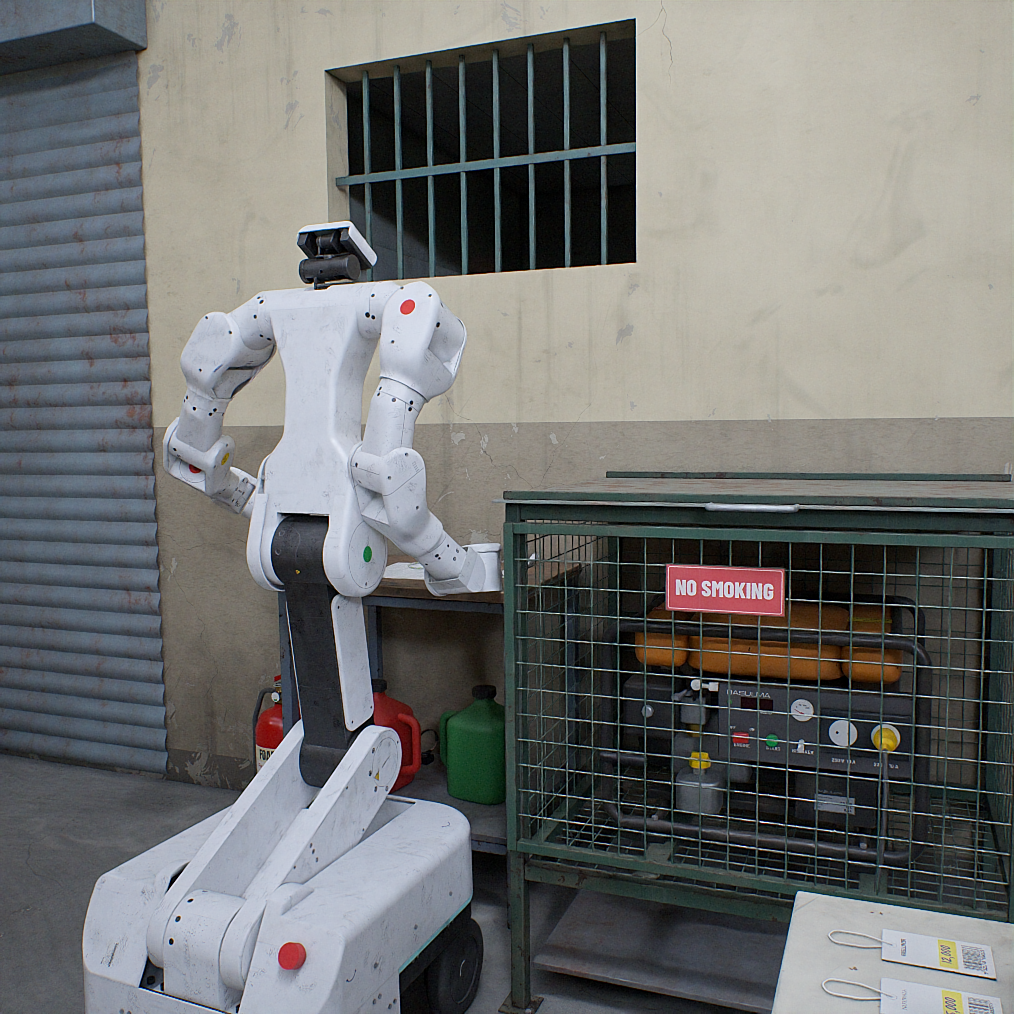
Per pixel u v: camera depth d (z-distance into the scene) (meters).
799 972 0.692
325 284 1.826
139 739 3.197
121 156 3.023
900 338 2.265
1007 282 2.173
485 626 2.718
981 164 2.172
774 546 2.411
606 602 2.583
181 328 3.010
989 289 2.188
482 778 2.385
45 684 3.330
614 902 2.174
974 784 2.288
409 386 1.671
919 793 1.785
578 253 5.318
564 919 2.102
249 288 2.907
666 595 1.717
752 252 2.369
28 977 2.045
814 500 1.618
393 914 1.616
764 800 2.032
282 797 1.851
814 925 0.756
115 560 3.169
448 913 1.795
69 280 3.138
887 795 1.690
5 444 3.302
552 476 2.608
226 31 2.860
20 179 3.194
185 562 3.082
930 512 1.564
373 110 3.889
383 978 1.589
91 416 3.155
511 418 2.636
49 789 3.114
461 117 2.667
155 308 3.040
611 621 2.519
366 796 1.833
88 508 3.194
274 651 2.986
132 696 3.191
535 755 2.696
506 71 3.483
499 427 2.651
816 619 1.989
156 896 1.637
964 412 2.228
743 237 2.374
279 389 2.898
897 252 2.251
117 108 3.013
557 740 2.668
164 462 2.084
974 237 2.190
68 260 3.135
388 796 2.034
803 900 0.796
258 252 2.884
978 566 2.245
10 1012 1.922
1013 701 1.878
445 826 1.878
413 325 1.666
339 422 1.792
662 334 2.467
